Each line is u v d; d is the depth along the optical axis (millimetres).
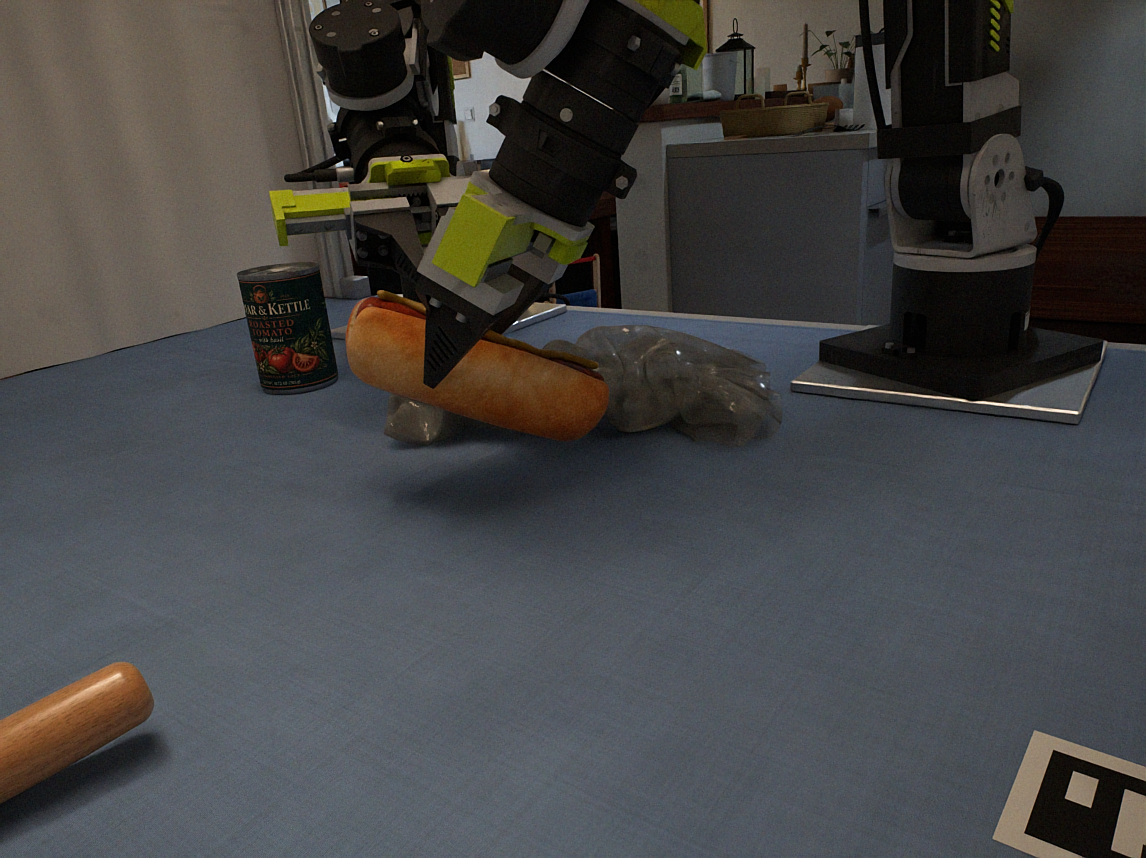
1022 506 425
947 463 482
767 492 463
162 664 350
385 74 581
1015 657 312
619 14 371
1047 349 594
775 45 4228
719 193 2538
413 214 578
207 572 423
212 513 492
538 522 449
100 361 890
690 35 398
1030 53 3632
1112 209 3646
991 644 321
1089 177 3656
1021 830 239
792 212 2429
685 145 2551
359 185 564
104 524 489
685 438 550
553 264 480
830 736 281
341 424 630
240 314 1059
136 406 718
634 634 345
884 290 2615
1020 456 483
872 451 506
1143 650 311
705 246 2622
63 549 461
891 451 504
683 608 360
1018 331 593
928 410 565
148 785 283
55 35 844
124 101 909
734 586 374
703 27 398
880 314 2618
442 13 354
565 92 389
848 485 464
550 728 295
